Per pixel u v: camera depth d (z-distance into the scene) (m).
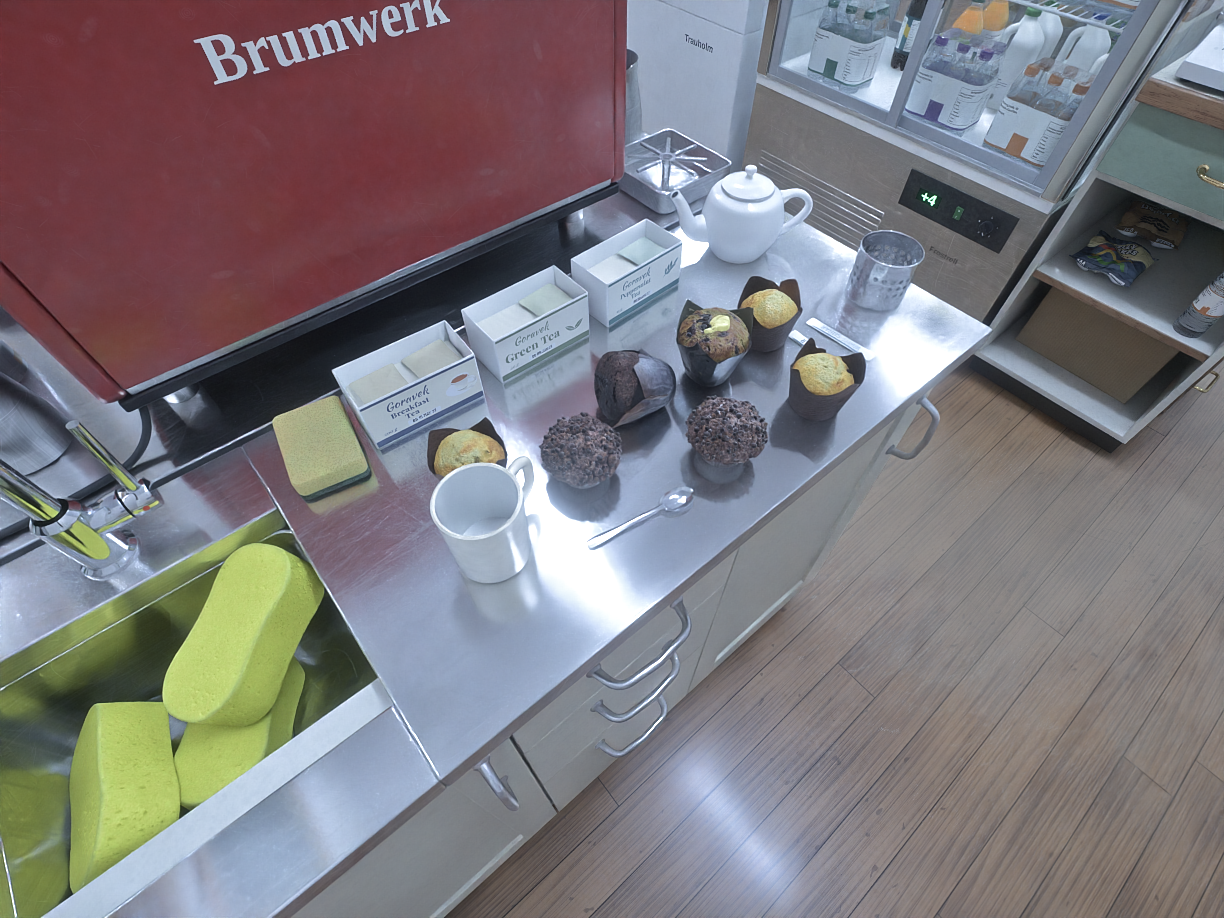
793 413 0.723
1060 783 1.312
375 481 0.661
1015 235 1.657
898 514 1.714
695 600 0.794
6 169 0.470
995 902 1.188
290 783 0.487
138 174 0.525
